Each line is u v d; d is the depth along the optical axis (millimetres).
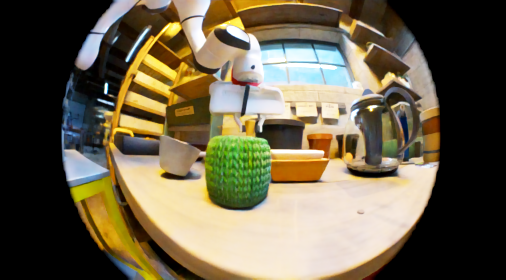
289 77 796
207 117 483
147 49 452
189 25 199
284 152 153
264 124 386
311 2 570
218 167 79
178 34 1144
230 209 77
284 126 364
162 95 828
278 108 290
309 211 68
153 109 739
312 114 551
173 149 119
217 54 227
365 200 53
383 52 229
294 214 68
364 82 494
